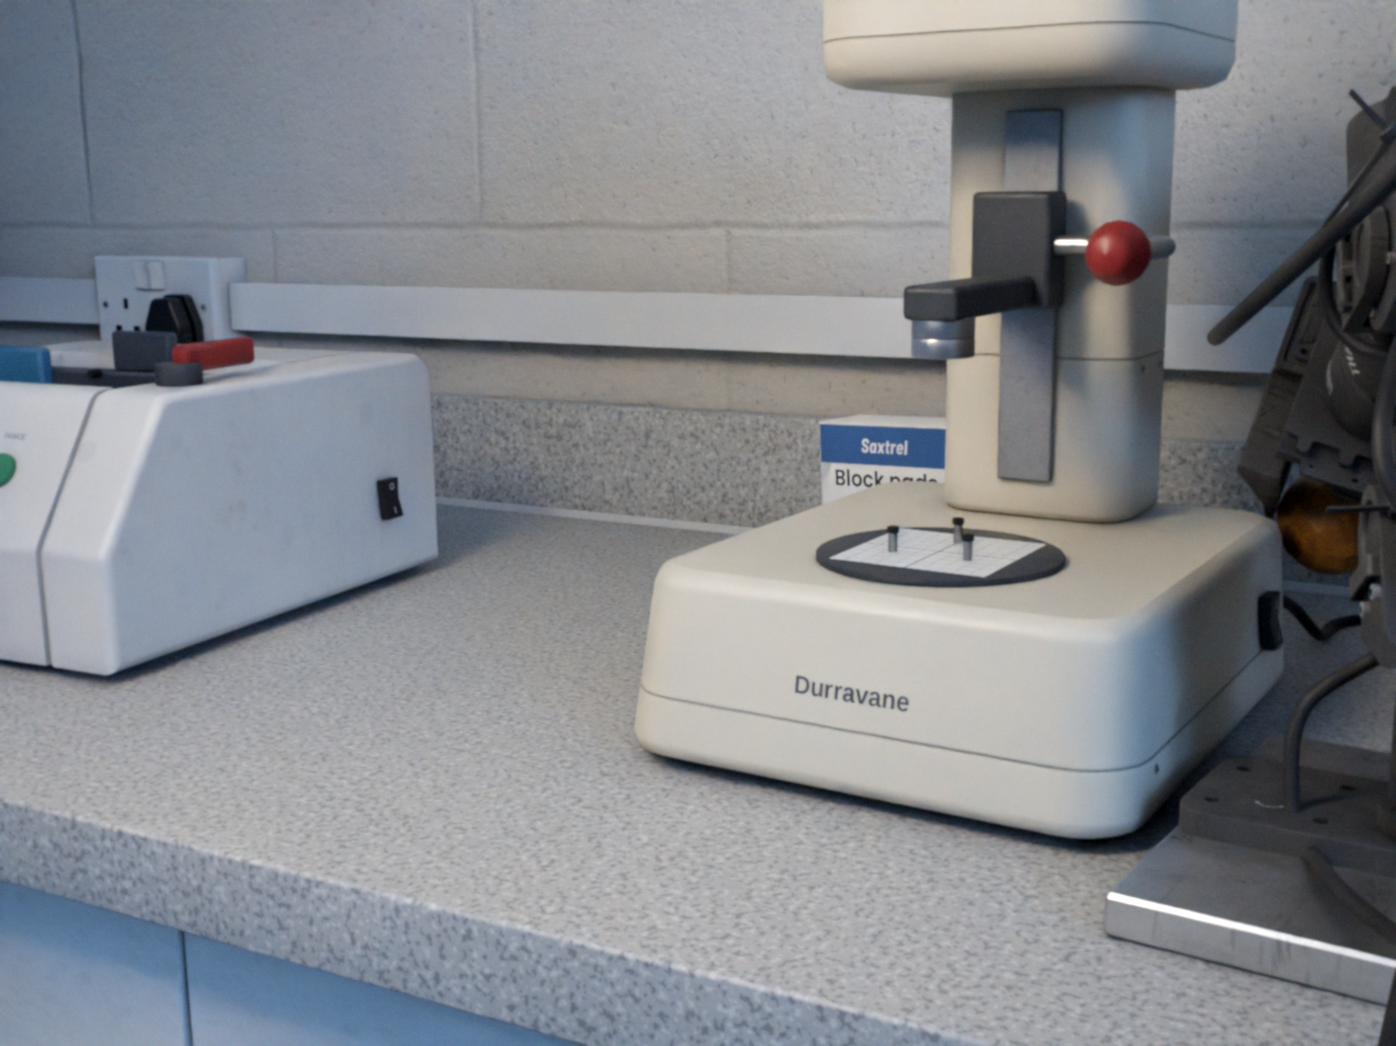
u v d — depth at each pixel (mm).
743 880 620
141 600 884
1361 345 668
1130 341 797
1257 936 538
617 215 1261
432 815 688
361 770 743
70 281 1529
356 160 1373
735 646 710
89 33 1494
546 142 1280
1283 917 546
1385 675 865
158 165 1483
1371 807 614
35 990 777
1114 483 809
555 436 1304
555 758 755
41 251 1577
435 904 603
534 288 1311
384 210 1369
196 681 881
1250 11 1016
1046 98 787
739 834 664
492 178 1310
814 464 1198
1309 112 1010
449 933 601
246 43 1407
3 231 1598
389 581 1100
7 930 779
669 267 1247
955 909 593
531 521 1291
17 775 742
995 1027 510
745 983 541
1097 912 589
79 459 891
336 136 1379
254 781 731
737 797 704
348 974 630
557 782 725
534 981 585
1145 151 782
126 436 884
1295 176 1021
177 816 691
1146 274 801
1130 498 816
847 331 1159
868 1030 521
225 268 1433
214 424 923
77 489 883
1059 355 807
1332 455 767
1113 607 656
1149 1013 518
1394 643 564
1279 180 1026
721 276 1227
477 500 1354
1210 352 1040
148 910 680
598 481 1292
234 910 655
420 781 728
